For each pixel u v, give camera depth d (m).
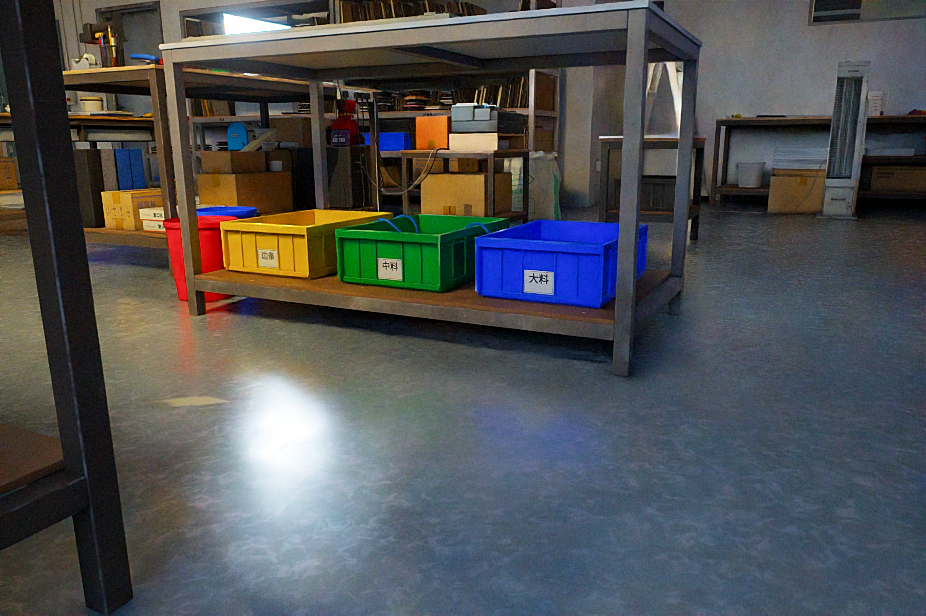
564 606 0.869
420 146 4.172
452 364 1.819
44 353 1.932
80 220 0.773
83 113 4.664
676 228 2.267
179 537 1.026
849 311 2.361
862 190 5.762
